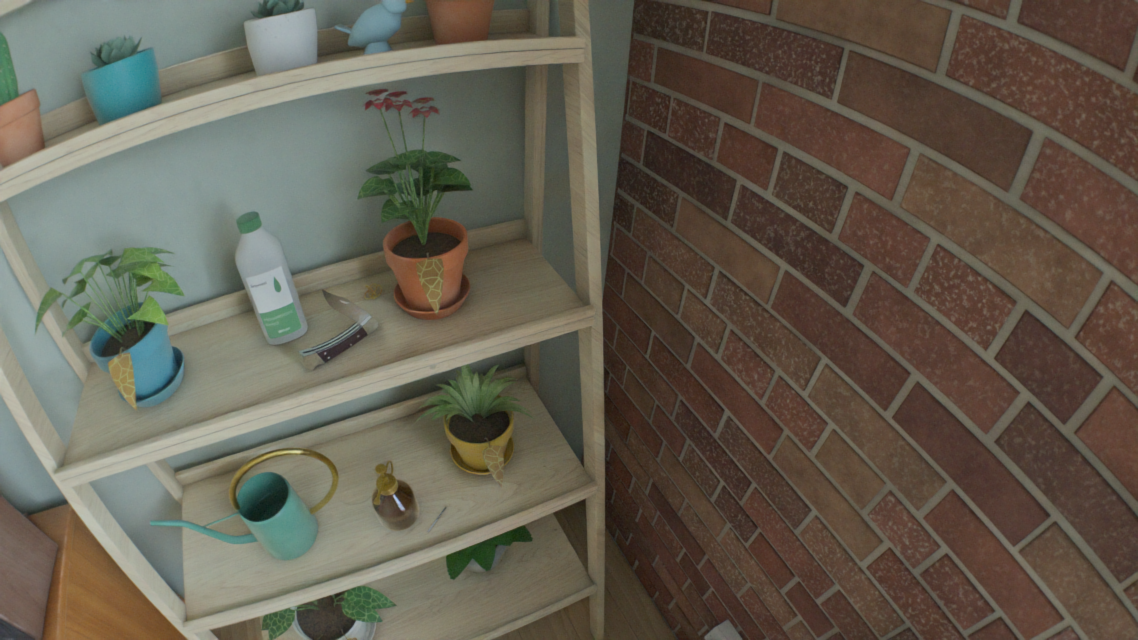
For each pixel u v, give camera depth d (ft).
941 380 1.455
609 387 4.059
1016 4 0.815
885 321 1.639
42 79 1.221
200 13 1.478
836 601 2.161
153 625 2.738
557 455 3.176
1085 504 0.949
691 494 3.307
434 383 3.479
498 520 2.807
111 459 1.536
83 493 1.597
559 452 3.195
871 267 1.654
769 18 1.671
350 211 2.420
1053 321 1.025
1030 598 1.139
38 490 2.239
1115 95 0.649
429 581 3.595
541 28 2.066
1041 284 1.031
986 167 1.106
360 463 3.047
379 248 2.637
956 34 1.036
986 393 1.288
